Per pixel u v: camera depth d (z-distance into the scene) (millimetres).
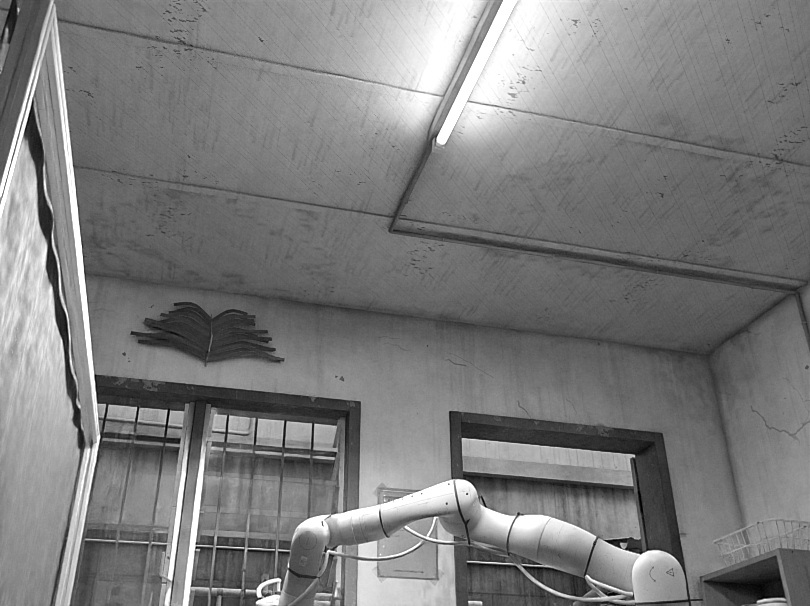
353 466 3192
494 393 3516
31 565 1733
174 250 3137
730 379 3739
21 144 1151
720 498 3570
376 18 2197
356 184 2799
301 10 2174
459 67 2319
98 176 2744
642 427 3633
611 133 2576
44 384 1591
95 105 2472
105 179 2771
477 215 2955
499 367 3582
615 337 3764
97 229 3017
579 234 3060
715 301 3489
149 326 3248
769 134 2598
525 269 3265
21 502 1508
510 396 3530
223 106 2477
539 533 1699
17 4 1040
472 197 2864
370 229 3025
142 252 3148
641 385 3735
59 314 1660
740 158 2683
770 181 2800
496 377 3555
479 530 1799
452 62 2331
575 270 3273
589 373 3691
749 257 3200
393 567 3062
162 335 3218
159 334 3218
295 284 3353
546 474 6464
